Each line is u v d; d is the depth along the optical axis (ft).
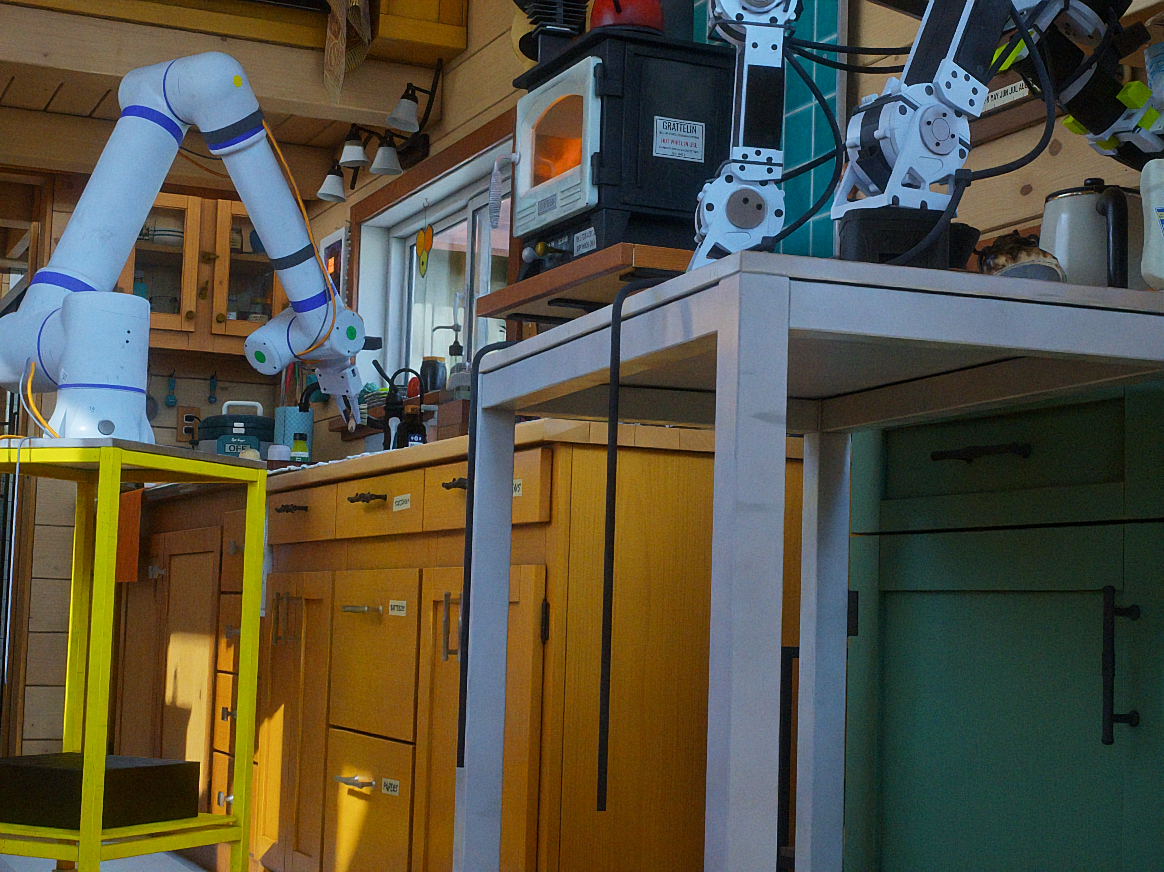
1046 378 5.604
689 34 11.197
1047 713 6.157
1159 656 5.657
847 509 6.997
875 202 5.196
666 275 9.791
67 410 11.361
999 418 6.496
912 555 6.873
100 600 10.513
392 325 18.488
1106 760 5.881
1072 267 7.237
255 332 13.378
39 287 11.897
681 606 8.873
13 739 19.890
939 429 6.815
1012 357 5.807
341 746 11.179
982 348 4.797
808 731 6.919
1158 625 5.670
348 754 11.047
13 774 10.966
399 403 16.268
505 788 8.907
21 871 13.918
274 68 16.009
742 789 4.434
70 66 15.327
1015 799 6.278
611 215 10.415
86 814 10.414
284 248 12.846
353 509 11.271
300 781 12.000
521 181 11.329
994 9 5.399
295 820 11.988
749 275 4.540
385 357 18.488
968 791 6.515
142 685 16.996
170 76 12.465
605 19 10.619
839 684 6.933
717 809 4.469
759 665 4.472
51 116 18.486
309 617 12.057
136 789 11.071
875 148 5.274
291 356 13.395
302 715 12.054
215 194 19.988
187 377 20.733
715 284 4.720
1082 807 5.969
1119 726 5.837
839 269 4.619
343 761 11.125
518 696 8.768
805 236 10.509
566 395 6.684
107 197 12.209
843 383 6.557
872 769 7.015
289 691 12.269
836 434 7.006
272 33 15.970
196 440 19.062
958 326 4.722
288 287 13.003
